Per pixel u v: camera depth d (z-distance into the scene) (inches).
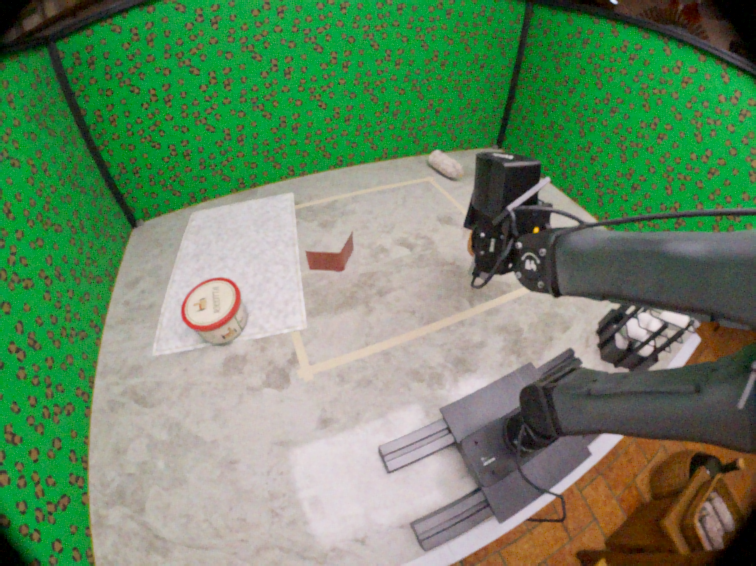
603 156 27.62
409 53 28.81
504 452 13.51
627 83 20.93
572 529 32.54
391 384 18.59
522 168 10.13
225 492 13.63
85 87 17.57
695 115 15.57
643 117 20.98
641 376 7.15
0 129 9.32
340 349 20.30
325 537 12.42
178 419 16.29
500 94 36.80
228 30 20.66
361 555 11.82
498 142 43.05
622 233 7.20
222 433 16.00
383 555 11.82
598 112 25.89
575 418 8.91
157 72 20.50
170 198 30.69
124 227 28.09
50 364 12.96
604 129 26.09
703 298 4.26
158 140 25.37
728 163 14.13
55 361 13.53
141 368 18.49
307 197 33.03
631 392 6.81
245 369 19.06
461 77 33.11
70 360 15.14
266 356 19.79
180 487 13.43
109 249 24.16
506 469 12.89
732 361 4.04
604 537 30.38
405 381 18.72
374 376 18.97
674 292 5.00
